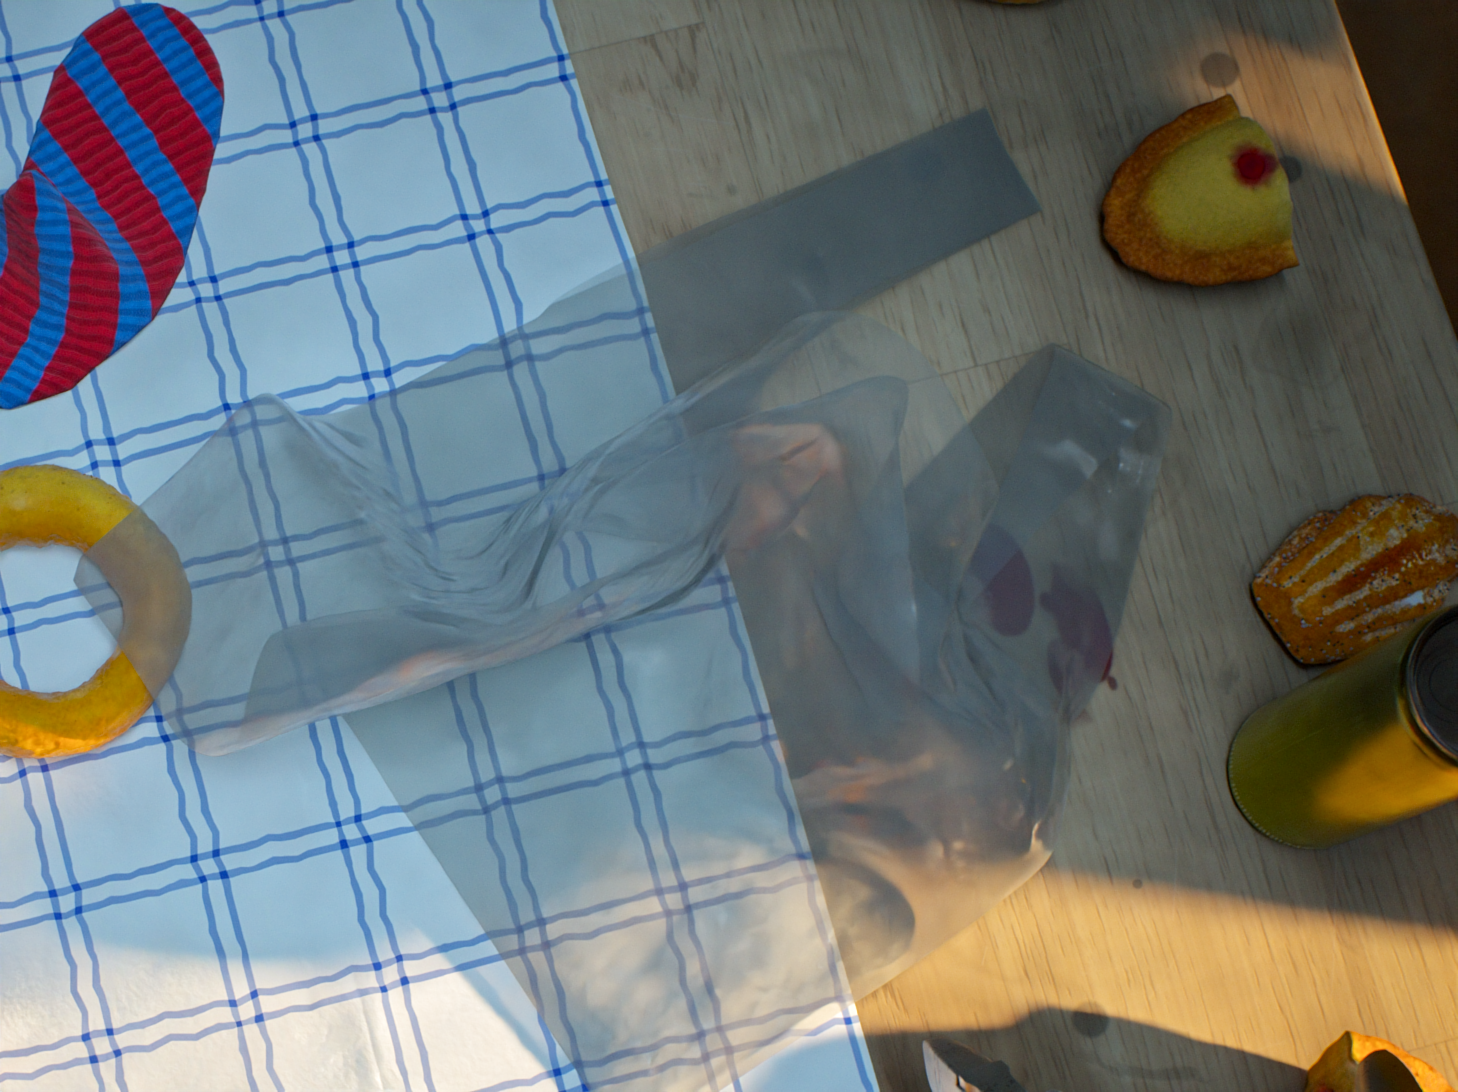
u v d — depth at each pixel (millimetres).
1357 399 867
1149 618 852
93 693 824
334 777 839
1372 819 779
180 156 874
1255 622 852
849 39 890
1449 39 1810
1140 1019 827
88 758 840
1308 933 833
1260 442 864
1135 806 840
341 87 885
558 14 891
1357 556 833
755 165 881
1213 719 846
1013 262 875
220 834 836
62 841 835
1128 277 875
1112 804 840
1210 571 855
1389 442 864
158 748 841
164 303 869
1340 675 761
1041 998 828
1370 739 736
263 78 885
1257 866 837
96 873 833
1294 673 849
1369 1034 827
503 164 880
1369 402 867
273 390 861
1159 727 845
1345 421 865
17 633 848
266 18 890
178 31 883
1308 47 891
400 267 872
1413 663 711
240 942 829
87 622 849
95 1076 821
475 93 885
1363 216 879
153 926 830
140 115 876
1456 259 1780
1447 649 716
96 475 858
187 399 858
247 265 873
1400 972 831
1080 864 837
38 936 829
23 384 856
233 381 859
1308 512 859
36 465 846
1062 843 838
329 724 843
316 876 833
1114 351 870
